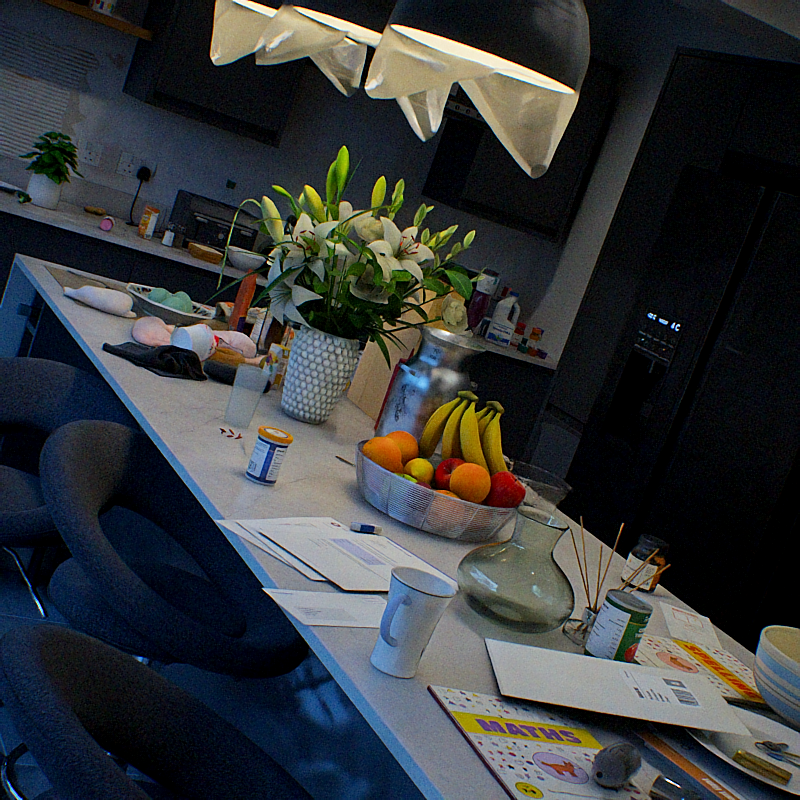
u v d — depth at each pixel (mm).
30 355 3823
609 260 4792
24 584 4084
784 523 3712
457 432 2668
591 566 2729
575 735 1806
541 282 6270
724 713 1915
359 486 2619
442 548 2478
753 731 1990
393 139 5895
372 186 5922
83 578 2466
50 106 5271
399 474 2595
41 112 5265
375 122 5837
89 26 5241
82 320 3309
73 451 2443
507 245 6286
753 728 1994
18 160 5266
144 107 5420
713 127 4463
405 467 2644
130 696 1911
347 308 3130
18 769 3088
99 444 2542
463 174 5738
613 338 4677
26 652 1656
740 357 3913
